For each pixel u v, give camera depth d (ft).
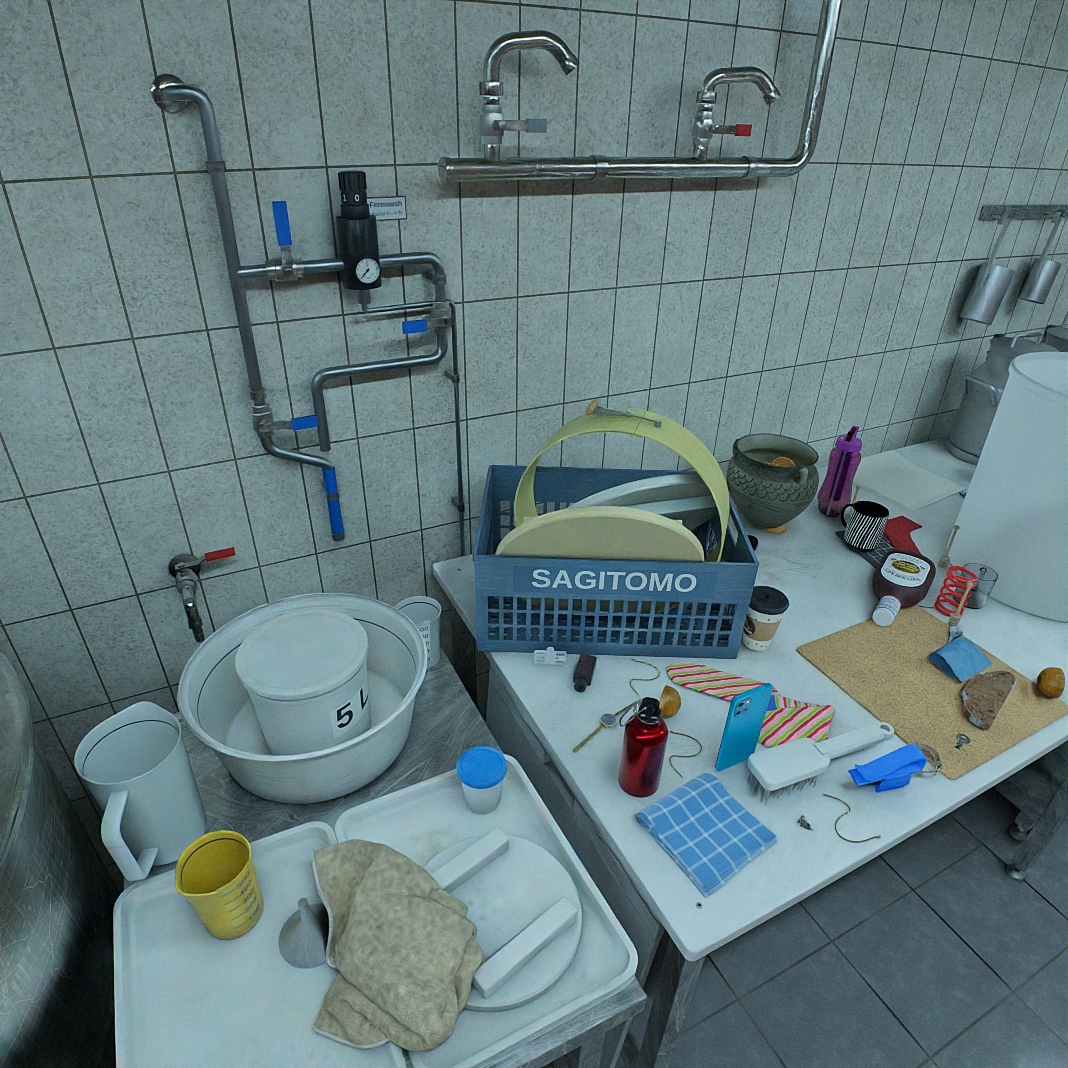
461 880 3.098
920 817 3.412
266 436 4.182
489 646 4.399
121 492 4.161
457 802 3.573
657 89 4.411
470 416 4.987
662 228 4.928
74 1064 2.534
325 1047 2.599
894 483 6.492
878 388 6.874
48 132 3.188
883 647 4.493
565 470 5.024
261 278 3.937
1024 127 6.029
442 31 3.721
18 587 4.149
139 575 4.462
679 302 5.306
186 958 2.862
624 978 2.782
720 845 3.250
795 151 4.868
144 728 3.327
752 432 6.367
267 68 3.458
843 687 4.175
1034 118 6.031
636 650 4.383
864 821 3.393
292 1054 2.574
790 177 5.193
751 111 4.779
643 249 4.944
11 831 2.264
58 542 4.132
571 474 5.040
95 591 4.380
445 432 4.960
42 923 2.449
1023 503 4.610
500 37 3.634
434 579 5.559
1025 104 5.898
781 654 4.443
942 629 4.658
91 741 3.147
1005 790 5.932
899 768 3.507
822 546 5.548
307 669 3.578
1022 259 6.922
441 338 4.398
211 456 4.303
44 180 3.272
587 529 3.772
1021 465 4.573
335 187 3.876
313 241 3.965
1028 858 5.835
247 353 3.922
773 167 4.746
